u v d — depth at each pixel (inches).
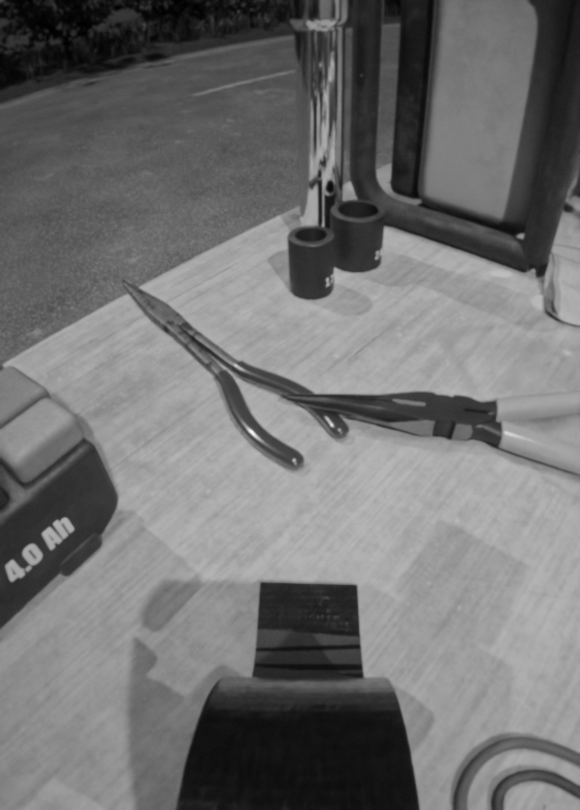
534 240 12.99
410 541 8.11
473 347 11.59
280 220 16.65
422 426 9.33
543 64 10.81
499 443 9.15
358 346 11.71
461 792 5.39
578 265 14.01
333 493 8.84
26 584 7.00
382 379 10.88
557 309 12.13
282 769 2.94
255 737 3.20
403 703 6.35
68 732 6.08
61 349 12.02
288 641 6.89
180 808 2.68
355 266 13.88
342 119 12.66
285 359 11.45
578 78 9.91
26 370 11.50
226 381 10.56
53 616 7.29
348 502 8.69
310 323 12.40
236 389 10.39
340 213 13.84
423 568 7.77
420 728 6.11
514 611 7.18
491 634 6.96
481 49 11.54
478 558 7.84
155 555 8.05
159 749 5.98
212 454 9.54
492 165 13.32
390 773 2.89
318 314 12.66
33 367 11.57
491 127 12.68
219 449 9.62
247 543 8.18
